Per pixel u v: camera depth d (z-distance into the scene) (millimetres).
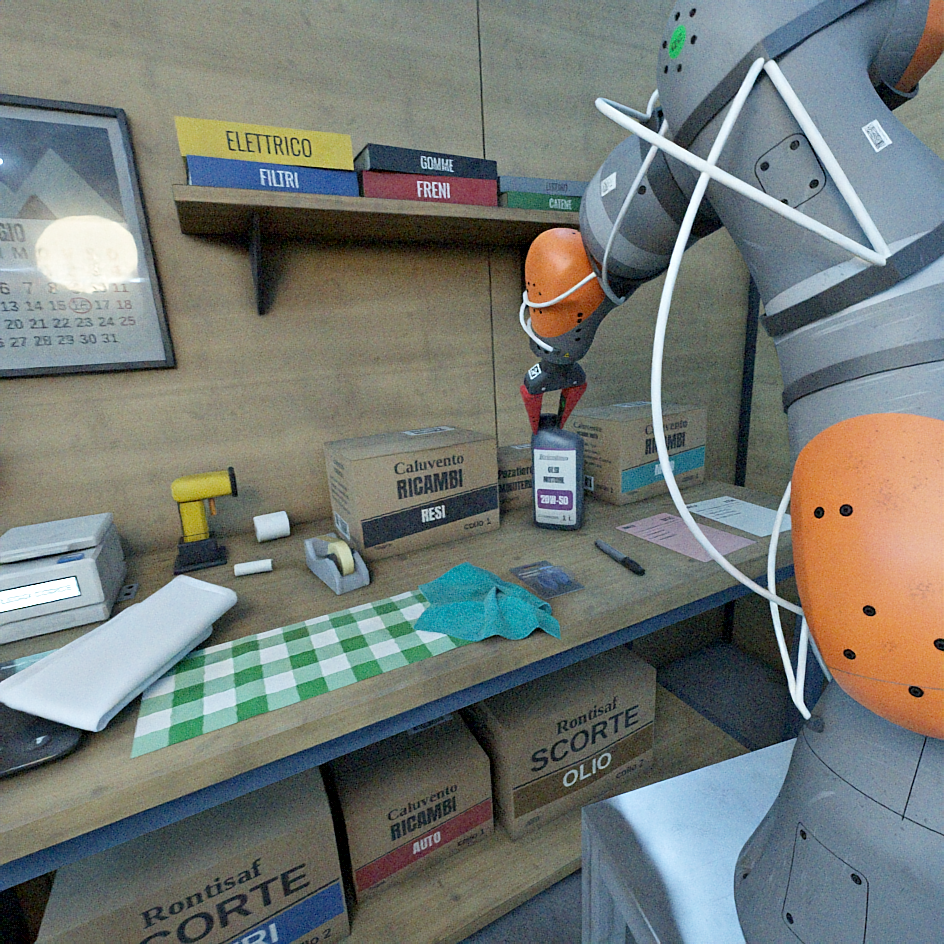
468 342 1304
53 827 460
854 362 331
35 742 511
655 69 1392
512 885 992
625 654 1232
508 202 1037
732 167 355
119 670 574
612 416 1194
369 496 921
